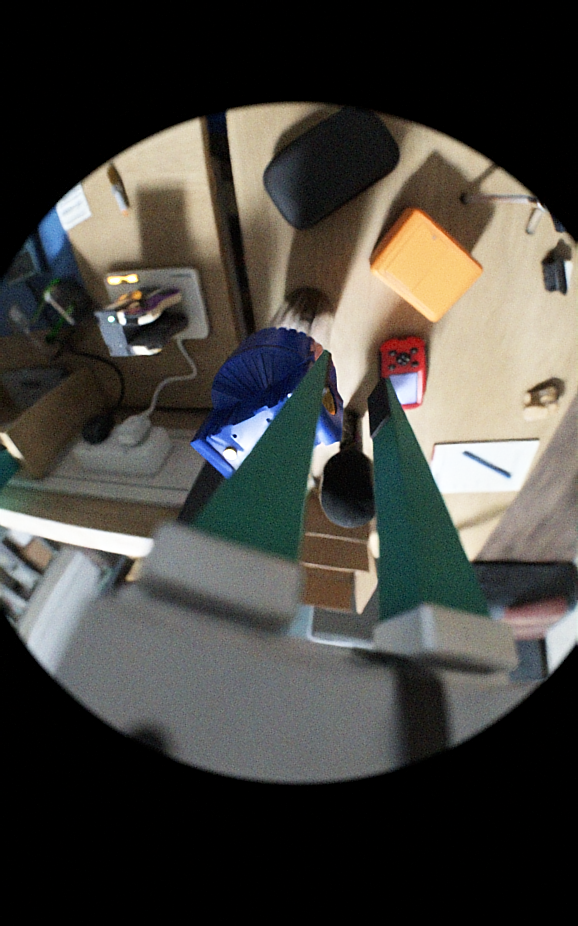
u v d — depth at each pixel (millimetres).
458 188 322
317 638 1174
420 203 343
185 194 338
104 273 417
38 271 396
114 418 597
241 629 51
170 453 485
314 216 336
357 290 430
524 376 474
